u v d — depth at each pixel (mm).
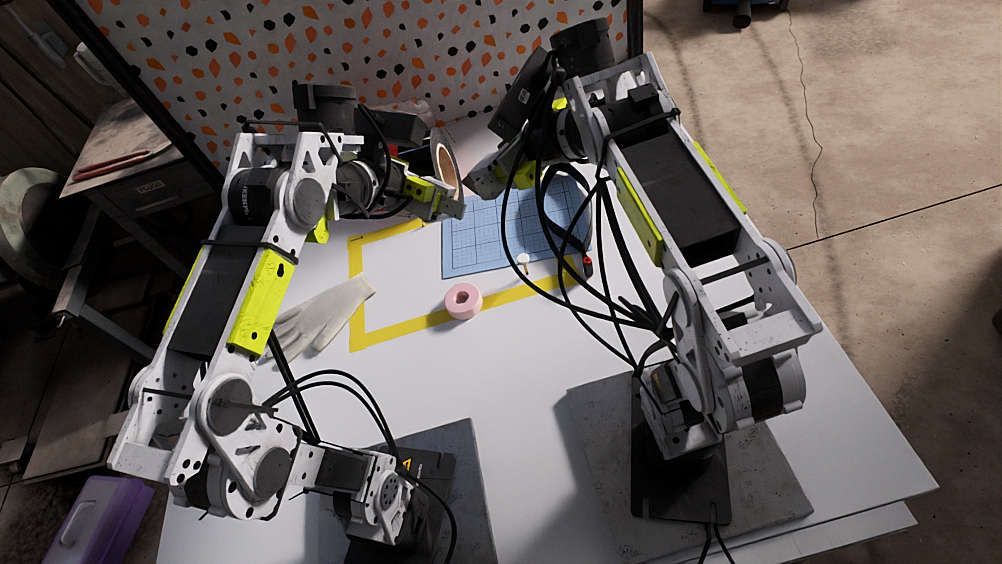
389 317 1012
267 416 435
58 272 1607
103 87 1796
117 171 1418
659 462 695
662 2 3033
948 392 1485
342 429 889
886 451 698
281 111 1223
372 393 919
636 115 458
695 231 392
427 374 919
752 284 401
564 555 706
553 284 976
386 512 641
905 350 1580
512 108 544
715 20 2815
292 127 1260
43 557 1769
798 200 1995
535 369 881
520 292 981
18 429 2133
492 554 710
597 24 513
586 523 724
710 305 356
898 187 1934
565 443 796
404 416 880
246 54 1108
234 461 404
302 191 451
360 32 1123
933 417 1455
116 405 1991
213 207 2272
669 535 679
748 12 2652
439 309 998
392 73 1208
